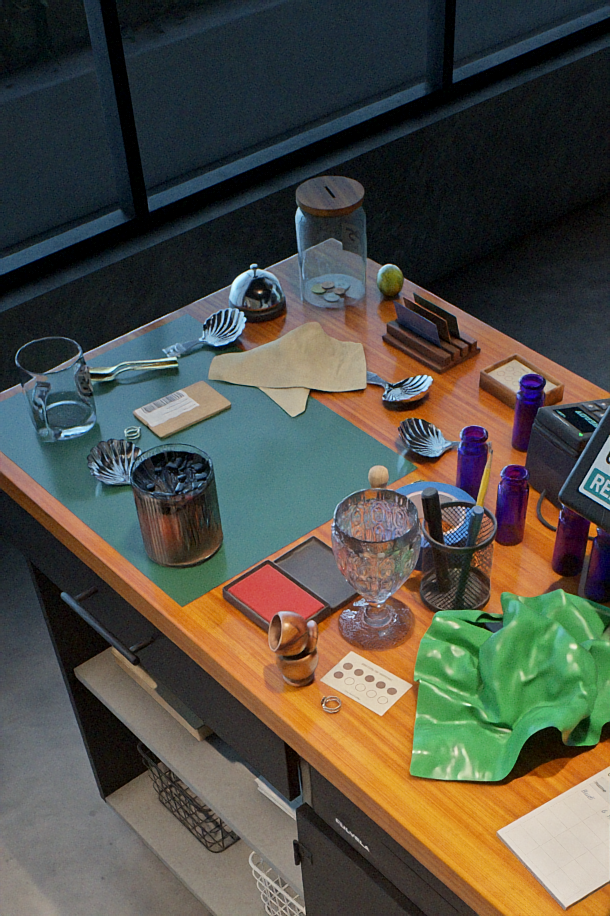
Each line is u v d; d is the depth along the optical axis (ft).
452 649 4.003
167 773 7.390
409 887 4.141
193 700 4.845
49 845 7.562
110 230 9.096
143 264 9.224
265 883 6.874
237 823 5.742
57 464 4.851
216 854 7.007
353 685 4.067
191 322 5.471
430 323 5.080
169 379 5.198
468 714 3.929
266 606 4.251
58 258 8.942
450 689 3.998
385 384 5.102
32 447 4.924
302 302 5.558
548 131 11.388
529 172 11.556
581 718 3.701
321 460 4.825
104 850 7.528
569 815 3.688
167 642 4.702
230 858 6.987
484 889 3.553
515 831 3.656
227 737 4.776
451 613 4.079
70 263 9.035
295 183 9.738
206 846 7.026
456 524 4.534
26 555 5.521
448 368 5.182
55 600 6.014
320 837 4.589
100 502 4.696
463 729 3.879
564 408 4.484
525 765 3.838
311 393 5.114
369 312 5.492
